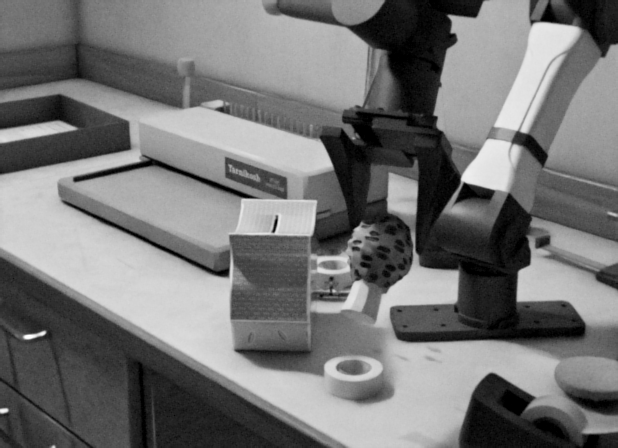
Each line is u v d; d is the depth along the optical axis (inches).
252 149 58.39
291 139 60.25
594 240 56.68
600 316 47.86
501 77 60.58
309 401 40.83
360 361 42.33
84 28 93.01
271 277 43.29
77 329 51.19
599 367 41.61
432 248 52.81
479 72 61.68
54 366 53.95
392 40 37.12
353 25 36.27
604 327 46.81
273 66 75.22
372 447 37.78
